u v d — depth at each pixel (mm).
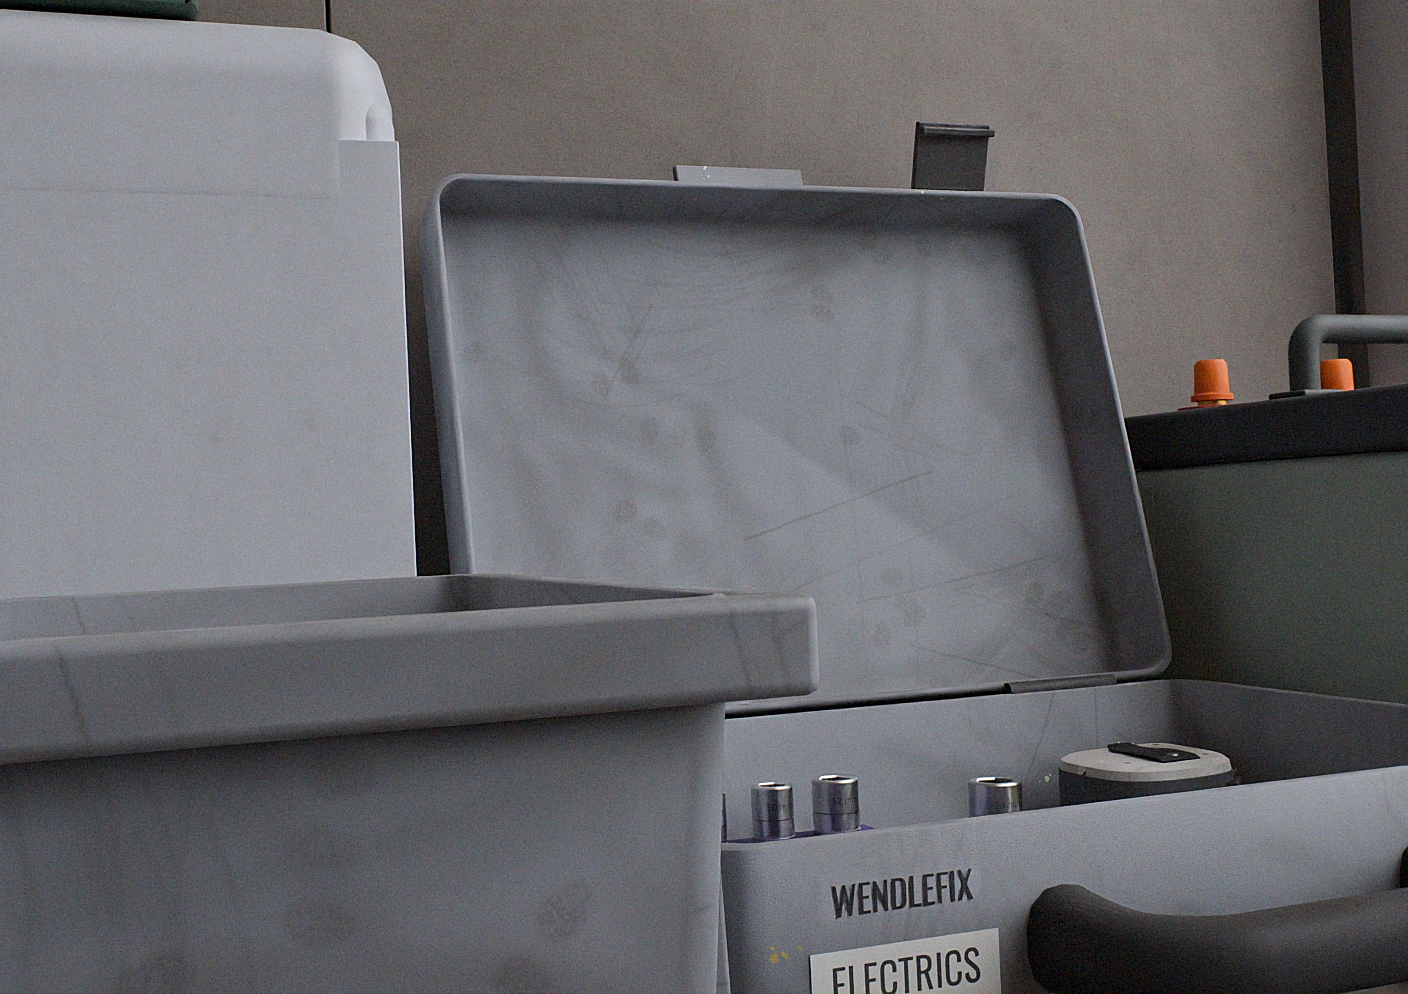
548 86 859
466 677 319
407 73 832
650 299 831
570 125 862
